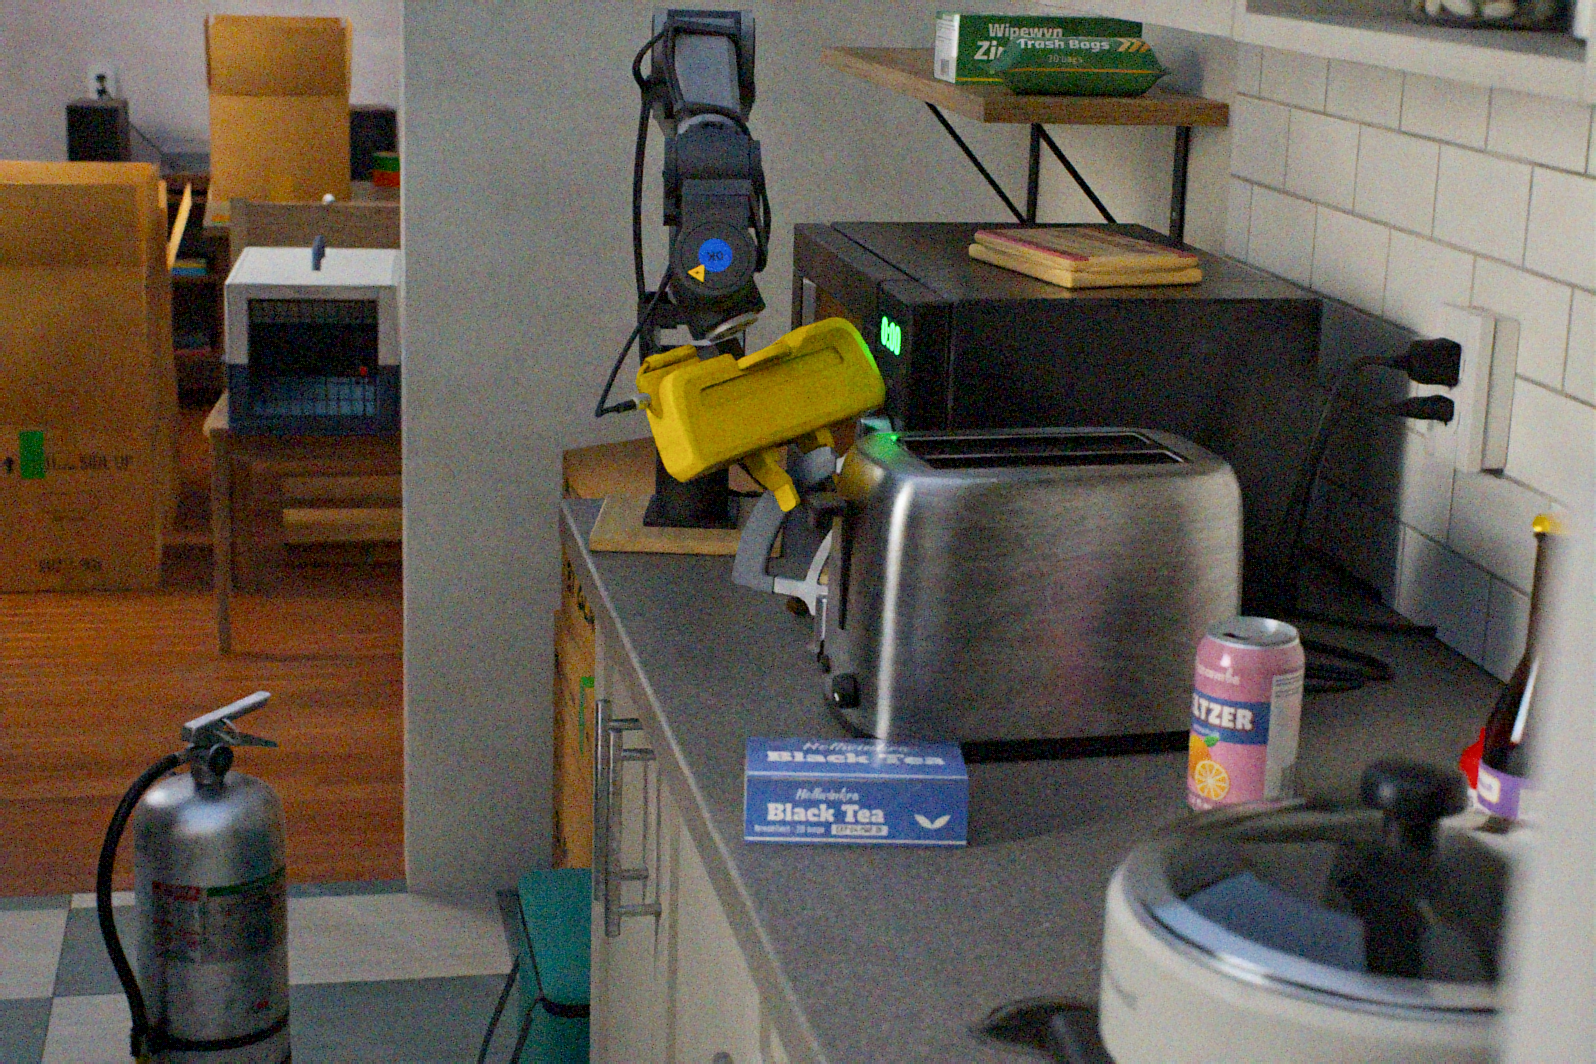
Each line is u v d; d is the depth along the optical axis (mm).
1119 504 1654
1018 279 1997
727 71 2005
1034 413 1927
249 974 3043
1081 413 1935
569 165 3579
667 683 1821
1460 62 1247
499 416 3647
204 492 6180
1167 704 1694
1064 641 1663
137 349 5209
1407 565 2042
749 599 2041
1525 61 1182
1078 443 1771
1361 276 2119
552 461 3678
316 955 3573
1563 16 1408
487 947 3618
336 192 5677
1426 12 1544
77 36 7118
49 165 5444
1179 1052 971
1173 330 1933
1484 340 1844
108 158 6915
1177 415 1950
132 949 3572
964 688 1655
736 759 1668
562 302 3624
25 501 5244
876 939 1391
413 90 3511
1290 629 1568
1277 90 2288
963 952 1377
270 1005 3078
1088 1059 1018
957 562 1635
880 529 1646
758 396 1849
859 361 1917
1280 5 1524
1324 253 2192
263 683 4753
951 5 3410
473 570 3695
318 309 5129
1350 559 2151
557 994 2829
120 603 5233
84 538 5287
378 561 5609
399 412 4744
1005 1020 1294
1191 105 2418
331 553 5588
